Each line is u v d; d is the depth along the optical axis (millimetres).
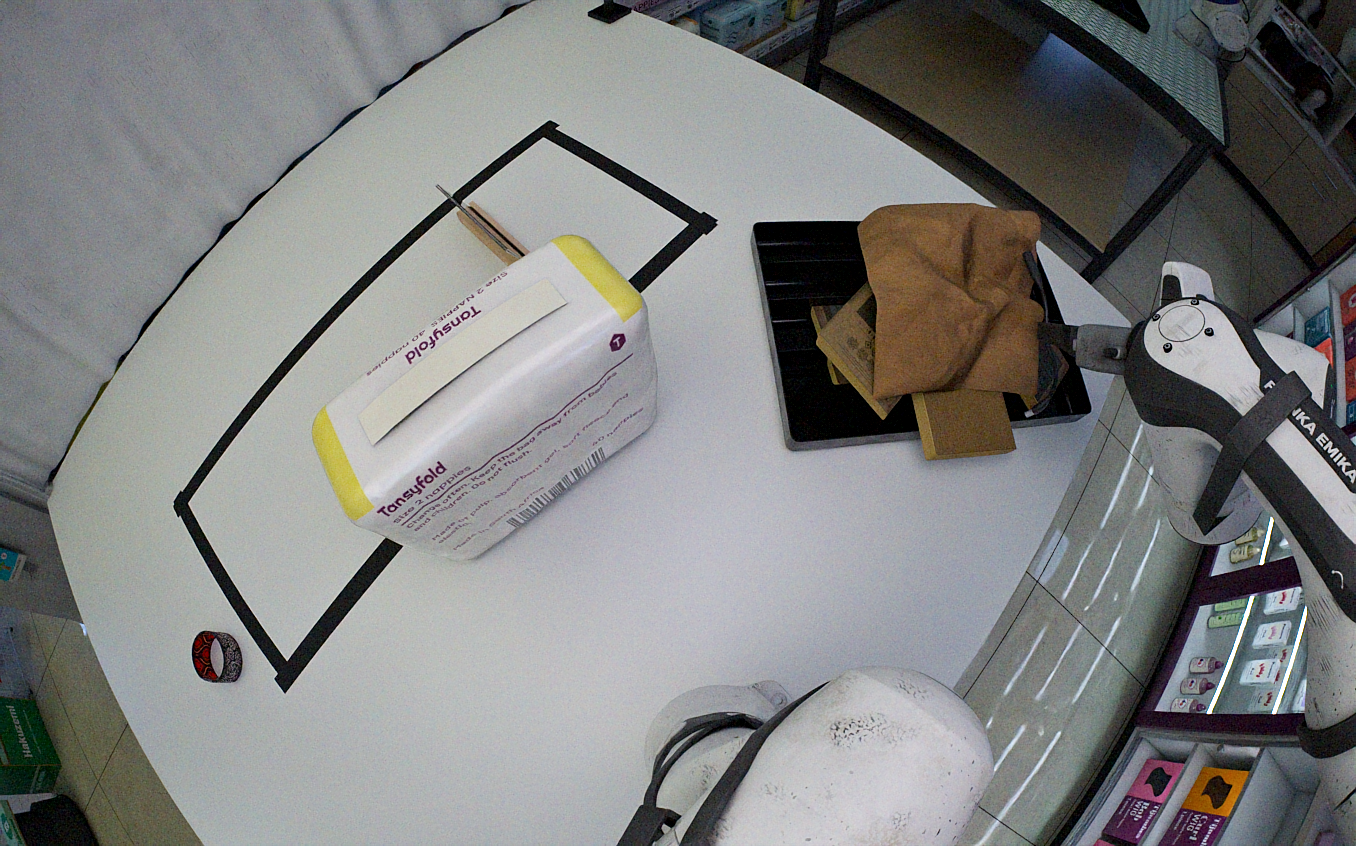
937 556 584
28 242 382
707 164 755
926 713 195
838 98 1980
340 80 751
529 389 387
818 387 644
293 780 484
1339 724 93
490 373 381
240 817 455
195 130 572
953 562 581
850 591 573
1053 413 637
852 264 666
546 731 524
